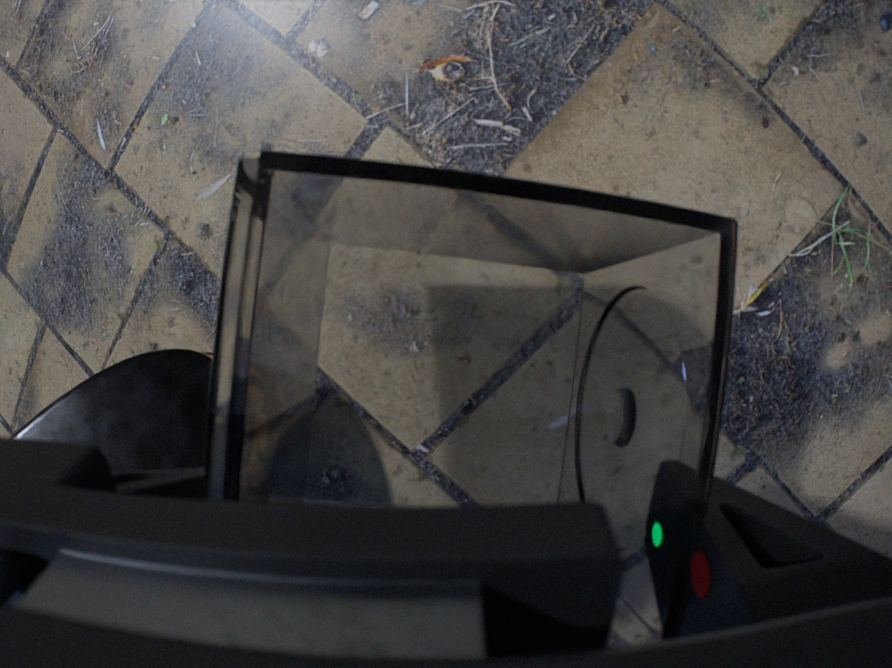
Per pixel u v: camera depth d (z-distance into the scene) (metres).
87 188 0.206
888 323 0.150
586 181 0.165
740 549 0.071
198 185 0.194
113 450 0.149
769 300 0.160
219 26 0.177
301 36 0.172
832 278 0.153
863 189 0.143
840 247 0.150
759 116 0.147
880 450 0.160
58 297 0.224
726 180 0.154
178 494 0.076
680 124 0.154
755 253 0.157
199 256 0.201
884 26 0.129
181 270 0.204
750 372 0.166
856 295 0.152
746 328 0.163
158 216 0.201
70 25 0.191
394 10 0.164
